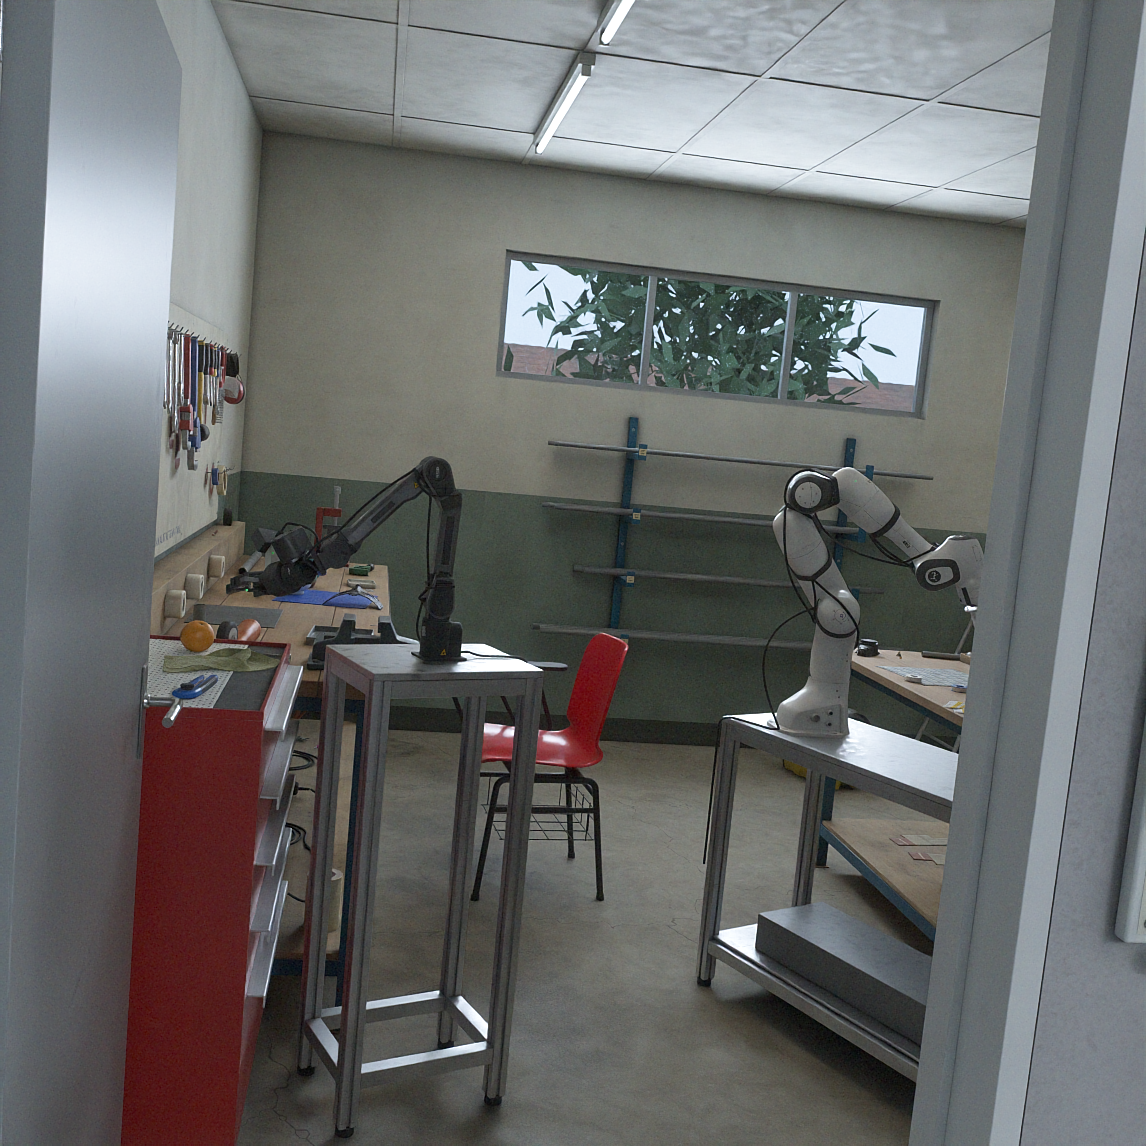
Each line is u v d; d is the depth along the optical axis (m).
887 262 6.113
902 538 3.331
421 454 5.871
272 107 5.151
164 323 1.917
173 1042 2.216
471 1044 2.741
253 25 4.065
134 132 1.497
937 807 2.790
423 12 3.778
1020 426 1.141
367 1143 2.567
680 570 6.134
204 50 3.817
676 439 6.053
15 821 1.109
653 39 3.831
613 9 3.471
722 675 6.233
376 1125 2.636
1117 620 1.082
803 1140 2.731
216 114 4.162
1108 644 1.084
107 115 1.311
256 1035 2.661
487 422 5.901
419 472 2.611
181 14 3.388
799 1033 3.236
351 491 5.840
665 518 5.913
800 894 3.634
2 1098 1.137
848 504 3.237
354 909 2.525
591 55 4.008
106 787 1.647
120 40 1.357
